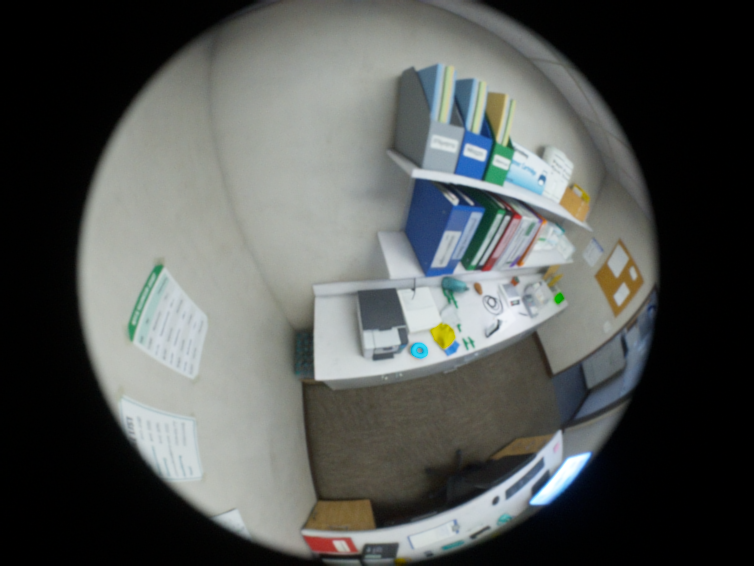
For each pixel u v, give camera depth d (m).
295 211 0.687
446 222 0.475
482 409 1.284
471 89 0.219
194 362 0.312
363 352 0.825
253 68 0.219
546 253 0.873
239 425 0.401
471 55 0.222
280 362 1.022
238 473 0.222
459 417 1.263
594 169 0.435
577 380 1.127
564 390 1.122
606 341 0.546
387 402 1.409
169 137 0.159
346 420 1.271
